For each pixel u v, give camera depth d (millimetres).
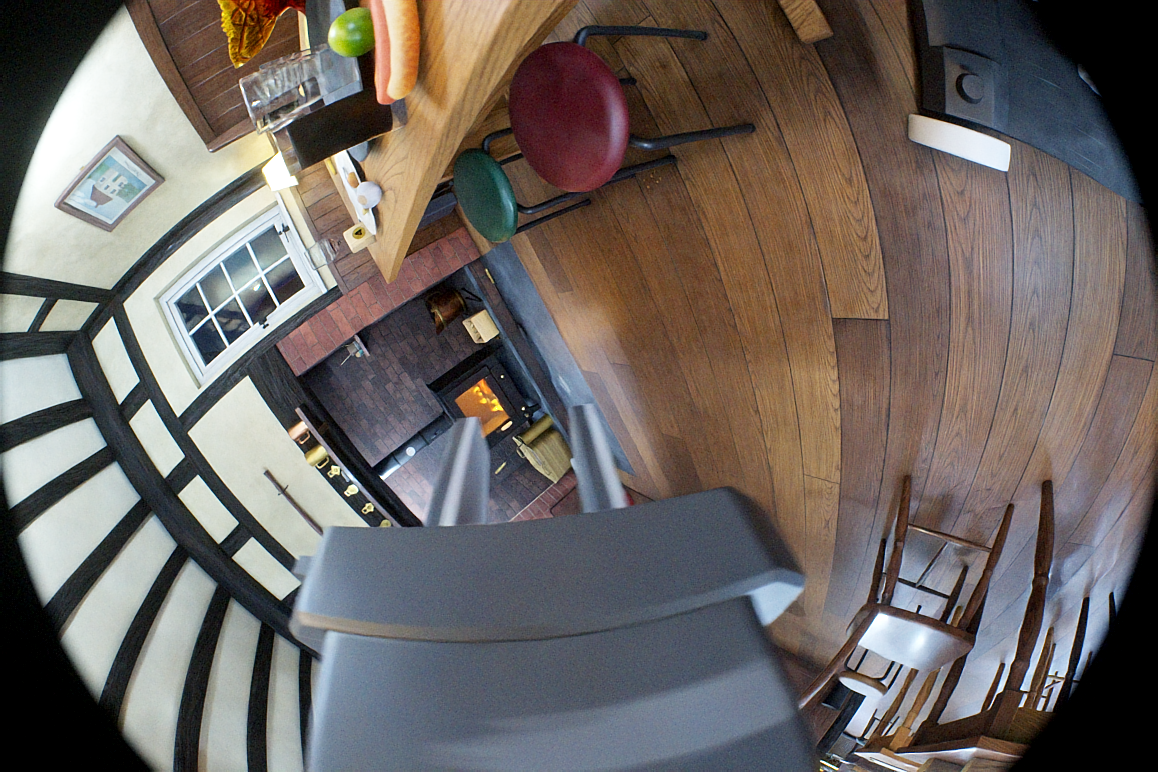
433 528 62
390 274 958
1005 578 465
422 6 154
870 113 412
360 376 2524
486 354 2565
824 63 409
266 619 1377
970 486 578
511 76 725
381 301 1928
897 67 300
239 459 1463
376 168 465
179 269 1122
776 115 572
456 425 118
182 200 909
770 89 537
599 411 2322
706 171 809
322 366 2337
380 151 403
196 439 1275
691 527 60
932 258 479
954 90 179
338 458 1710
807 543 1388
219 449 1378
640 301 1362
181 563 967
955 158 322
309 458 1626
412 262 2006
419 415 2832
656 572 53
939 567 751
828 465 1055
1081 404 212
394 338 2658
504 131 774
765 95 556
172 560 903
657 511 65
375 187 488
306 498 1729
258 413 1541
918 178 414
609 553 57
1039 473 350
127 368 919
